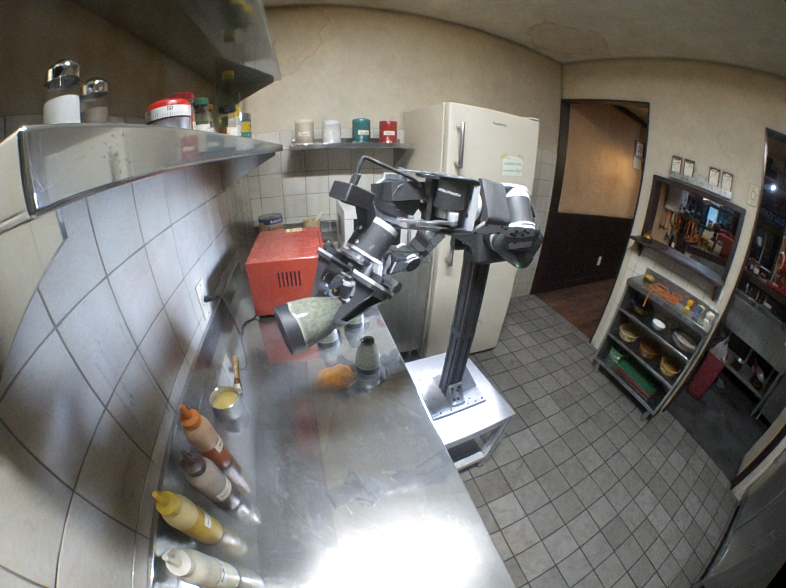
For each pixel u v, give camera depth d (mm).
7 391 94
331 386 705
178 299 612
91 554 98
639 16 532
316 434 568
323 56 1371
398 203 380
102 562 105
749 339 850
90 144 60
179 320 604
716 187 731
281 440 545
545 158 2057
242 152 335
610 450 1067
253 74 790
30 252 64
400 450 536
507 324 2280
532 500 940
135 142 92
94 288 294
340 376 738
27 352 139
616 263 3042
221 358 770
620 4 534
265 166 1614
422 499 430
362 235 376
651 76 921
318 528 372
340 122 1476
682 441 894
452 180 377
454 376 996
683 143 893
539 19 1046
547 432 1289
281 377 723
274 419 596
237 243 1298
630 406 1303
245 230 1498
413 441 556
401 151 1629
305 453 521
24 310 71
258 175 1630
